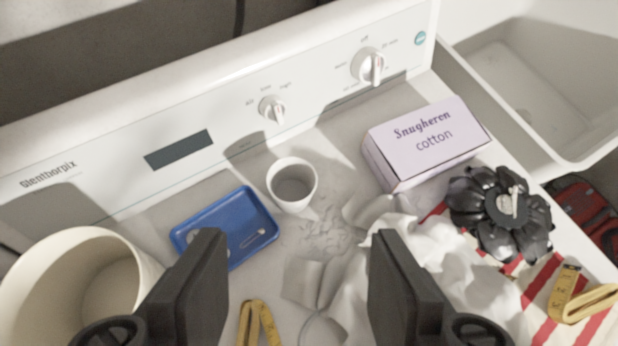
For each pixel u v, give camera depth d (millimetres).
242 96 429
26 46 474
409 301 69
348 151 522
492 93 671
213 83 398
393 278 79
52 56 505
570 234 490
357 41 475
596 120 1025
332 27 444
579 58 994
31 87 526
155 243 441
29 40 470
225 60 403
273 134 499
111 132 368
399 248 89
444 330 63
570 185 1370
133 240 441
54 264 348
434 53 762
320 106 516
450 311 76
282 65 433
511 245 435
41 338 323
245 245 445
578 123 1046
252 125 467
